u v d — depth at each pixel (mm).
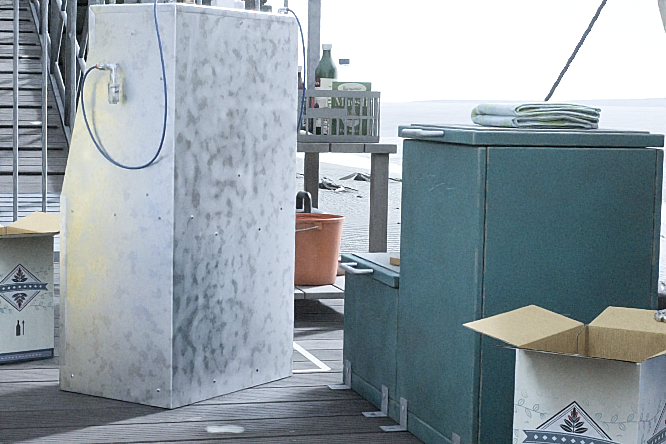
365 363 3015
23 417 2786
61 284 3025
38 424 2730
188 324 2914
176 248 2864
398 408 2792
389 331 2849
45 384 3108
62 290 3025
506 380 2413
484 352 2398
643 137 2439
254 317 3116
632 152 2436
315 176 4822
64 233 3011
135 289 2915
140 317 2913
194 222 2909
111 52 2909
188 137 2874
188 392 2929
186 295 2902
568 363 1924
